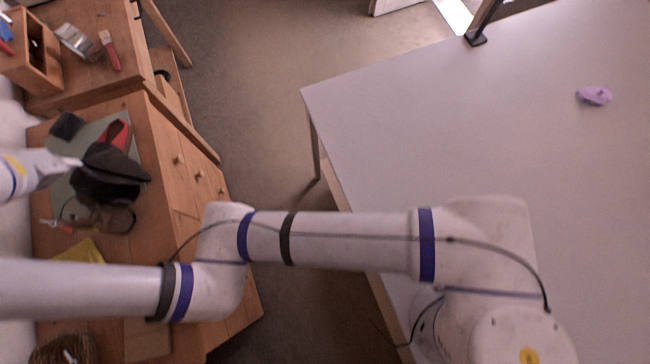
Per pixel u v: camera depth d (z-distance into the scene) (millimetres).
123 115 898
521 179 789
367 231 560
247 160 1769
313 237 588
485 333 422
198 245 673
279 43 2052
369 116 865
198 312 601
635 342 658
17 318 436
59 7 1060
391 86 897
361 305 1488
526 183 785
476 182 790
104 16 1039
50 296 450
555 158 805
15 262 448
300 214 641
